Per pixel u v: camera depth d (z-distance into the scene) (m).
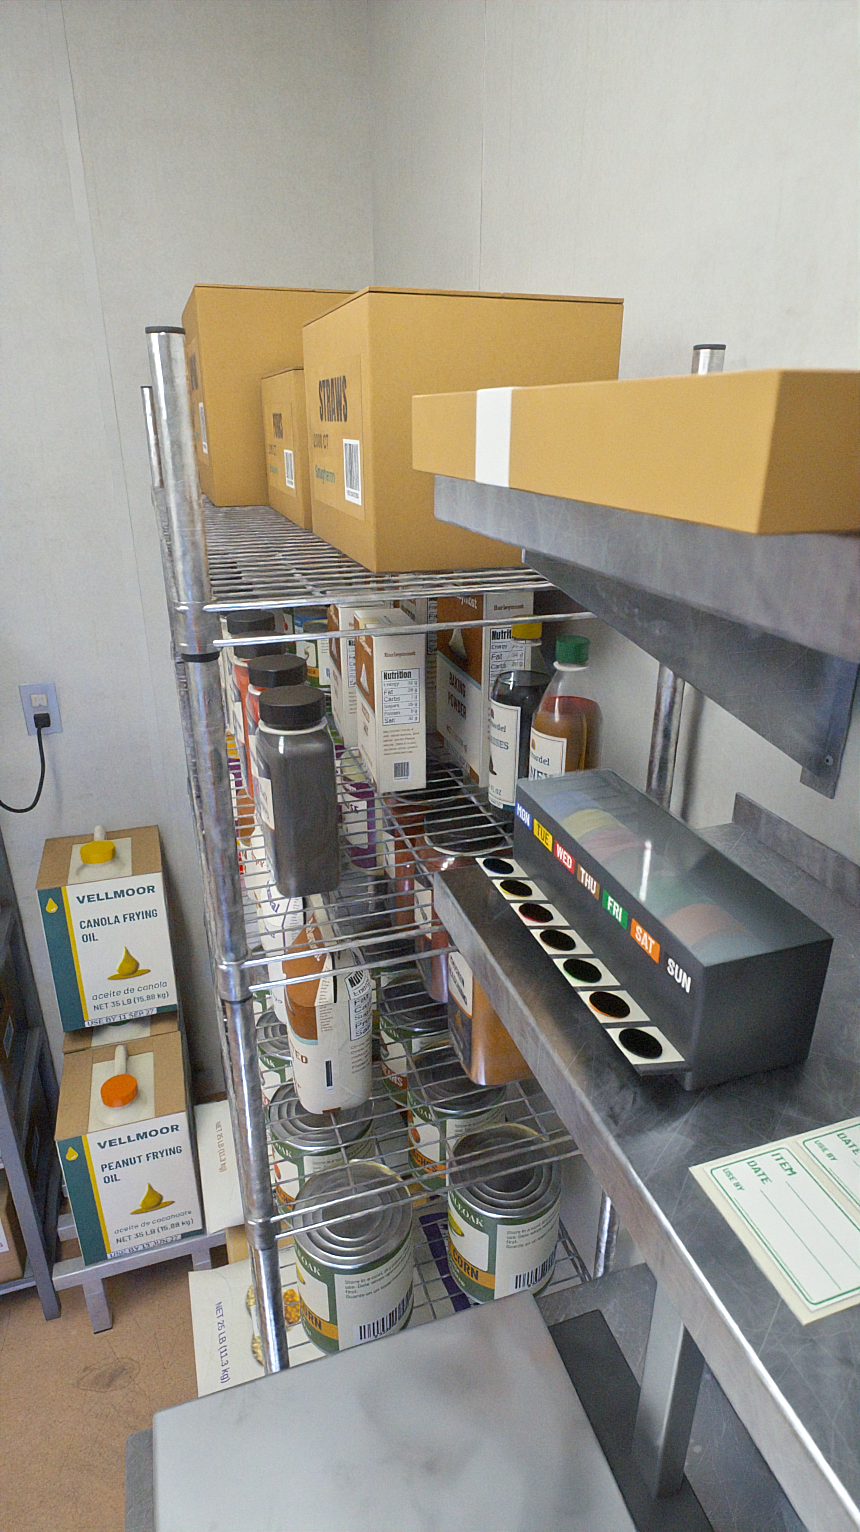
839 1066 0.484
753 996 0.452
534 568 0.523
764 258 0.661
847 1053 0.494
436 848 1.115
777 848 0.721
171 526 0.598
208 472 1.350
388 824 1.278
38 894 1.672
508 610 1.010
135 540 1.725
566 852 0.575
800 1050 0.482
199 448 1.483
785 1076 0.476
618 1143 0.432
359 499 0.758
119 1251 1.740
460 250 1.244
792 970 0.454
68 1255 1.962
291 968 0.961
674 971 0.460
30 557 1.675
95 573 1.724
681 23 0.721
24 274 1.505
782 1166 0.417
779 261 0.646
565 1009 0.530
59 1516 1.496
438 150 1.279
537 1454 0.732
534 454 0.334
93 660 1.785
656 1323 0.688
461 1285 1.161
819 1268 0.367
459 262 1.253
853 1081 0.473
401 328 0.672
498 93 1.065
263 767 0.803
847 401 0.211
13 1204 1.761
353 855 1.504
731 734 0.772
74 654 1.768
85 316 1.557
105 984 1.784
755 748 0.742
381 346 0.672
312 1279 1.039
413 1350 0.814
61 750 1.833
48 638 1.741
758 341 0.678
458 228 1.241
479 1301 1.145
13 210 1.467
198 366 1.279
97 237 1.519
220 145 1.527
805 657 0.617
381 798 1.066
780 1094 0.464
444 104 1.236
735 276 0.695
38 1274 1.765
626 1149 0.429
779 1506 0.768
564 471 0.311
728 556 0.288
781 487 0.214
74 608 1.735
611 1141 0.434
